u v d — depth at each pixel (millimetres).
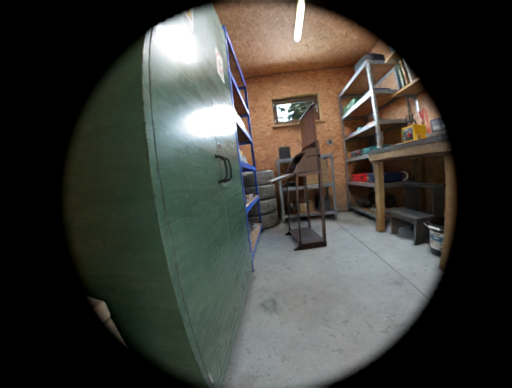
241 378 542
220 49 965
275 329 772
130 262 367
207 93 698
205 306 494
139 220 351
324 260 1370
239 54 2146
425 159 1588
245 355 647
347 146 2753
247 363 608
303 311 865
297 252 1580
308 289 1042
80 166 354
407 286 881
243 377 546
